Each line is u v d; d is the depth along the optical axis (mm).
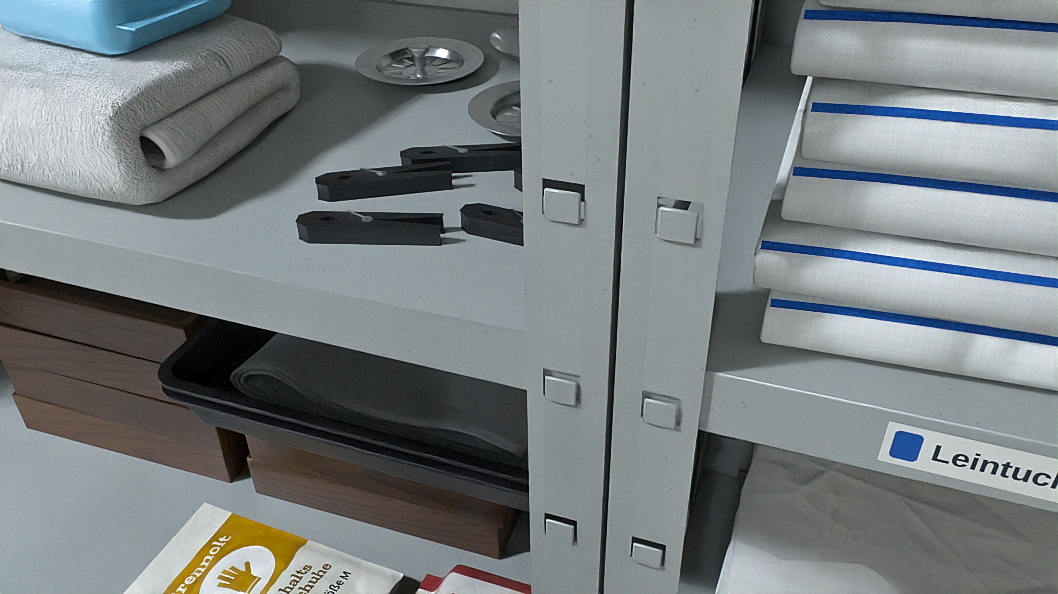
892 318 351
